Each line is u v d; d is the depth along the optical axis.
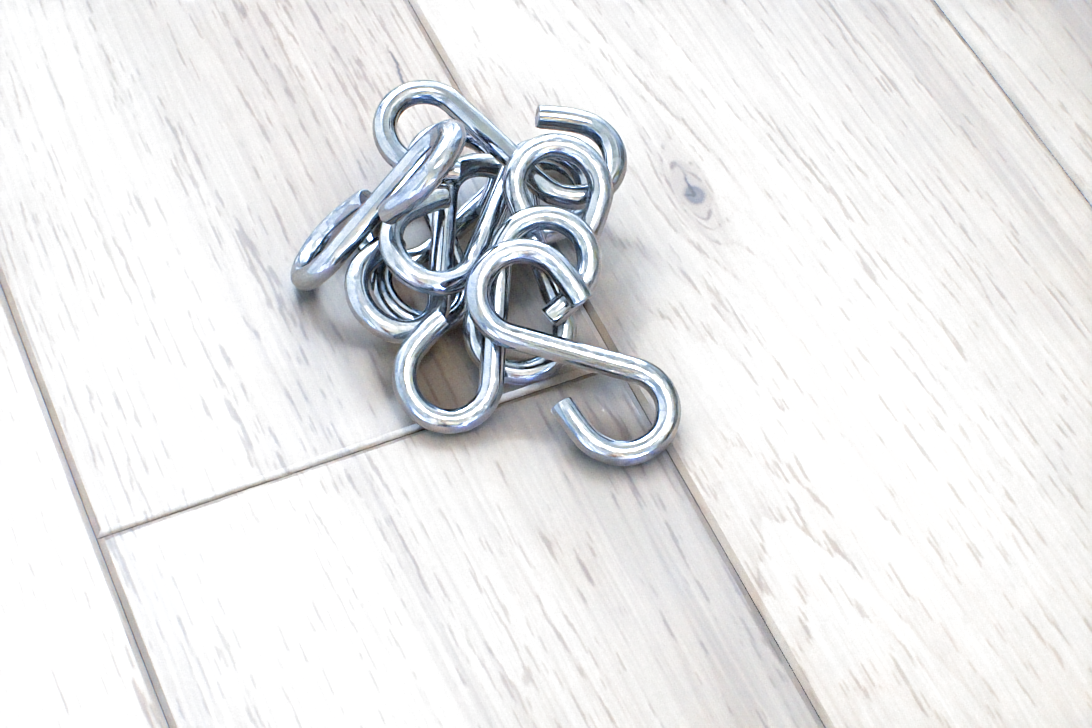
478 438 0.854
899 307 0.884
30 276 0.906
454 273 0.866
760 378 0.866
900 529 0.825
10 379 0.876
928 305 0.884
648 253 0.903
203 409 0.866
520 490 0.840
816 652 0.796
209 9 0.991
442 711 0.788
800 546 0.822
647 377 0.845
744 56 0.964
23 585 0.822
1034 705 0.781
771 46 0.967
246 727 0.786
